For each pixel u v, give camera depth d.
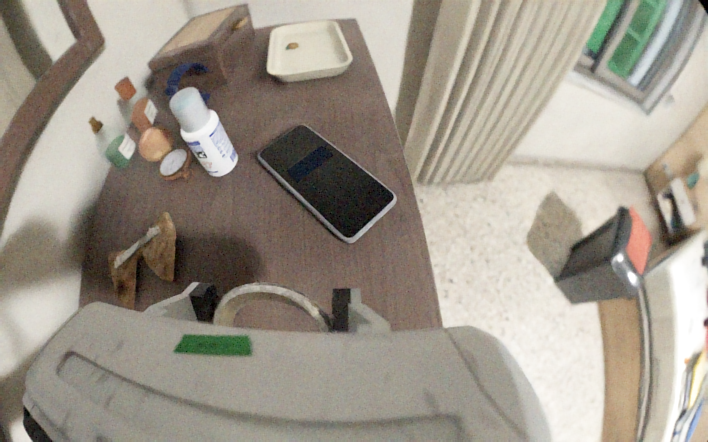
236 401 0.056
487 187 1.283
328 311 0.215
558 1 0.342
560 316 0.986
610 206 1.265
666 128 0.797
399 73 0.798
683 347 0.311
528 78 0.637
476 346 0.075
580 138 1.111
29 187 0.132
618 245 0.655
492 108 0.797
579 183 1.331
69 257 0.206
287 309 0.215
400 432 0.051
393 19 0.596
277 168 0.262
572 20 0.378
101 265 0.223
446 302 1.043
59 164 0.185
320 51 0.369
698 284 0.391
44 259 0.157
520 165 1.359
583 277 0.842
